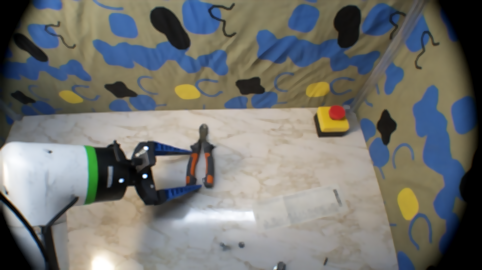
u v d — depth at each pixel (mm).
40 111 631
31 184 247
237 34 418
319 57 467
